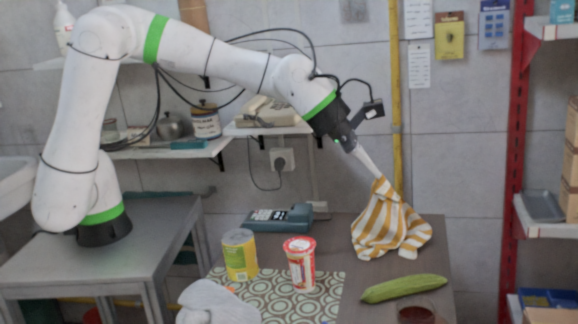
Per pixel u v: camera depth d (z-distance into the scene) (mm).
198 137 1547
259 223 1323
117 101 1686
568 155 1231
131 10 1111
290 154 1565
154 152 1495
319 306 1005
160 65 1171
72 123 1018
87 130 1036
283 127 1320
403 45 1388
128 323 2096
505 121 1399
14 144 1871
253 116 1328
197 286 1093
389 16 1333
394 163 1492
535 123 1381
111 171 1295
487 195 1496
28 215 1996
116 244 1302
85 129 1033
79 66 971
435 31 1325
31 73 1728
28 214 1994
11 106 1805
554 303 1508
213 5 1476
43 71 1712
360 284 1065
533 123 1382
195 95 1606
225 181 1704
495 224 1525
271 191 1675
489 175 1471
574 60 1296
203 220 1571
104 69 990
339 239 1253
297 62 1053
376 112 1067
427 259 1126
